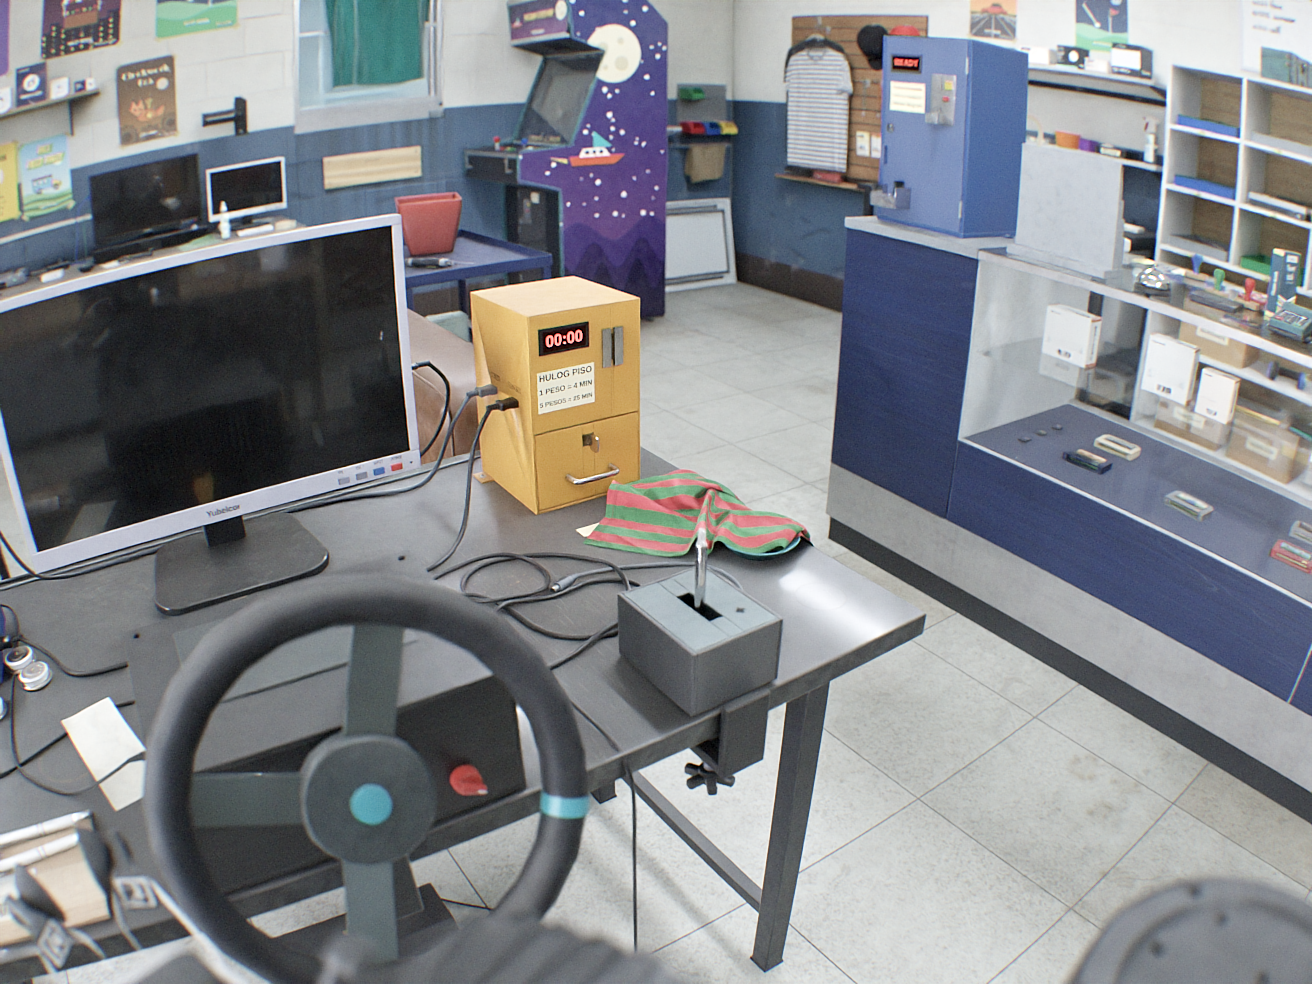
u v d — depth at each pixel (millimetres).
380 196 4234
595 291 1097
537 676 552
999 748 1758
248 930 452
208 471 892
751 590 948
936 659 2055
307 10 3656
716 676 753
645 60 4033
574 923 1375
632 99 4088
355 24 3623
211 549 976
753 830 1579
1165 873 1384
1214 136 2559
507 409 1056
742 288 5482
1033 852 1482
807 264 5095
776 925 1228
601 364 1070
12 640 754
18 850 534
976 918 1354
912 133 2000
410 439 1025
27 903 316
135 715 717
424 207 2427
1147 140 2997
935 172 1983
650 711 768
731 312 4926
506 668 544
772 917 1217
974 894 1405
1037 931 1310
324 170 3985
